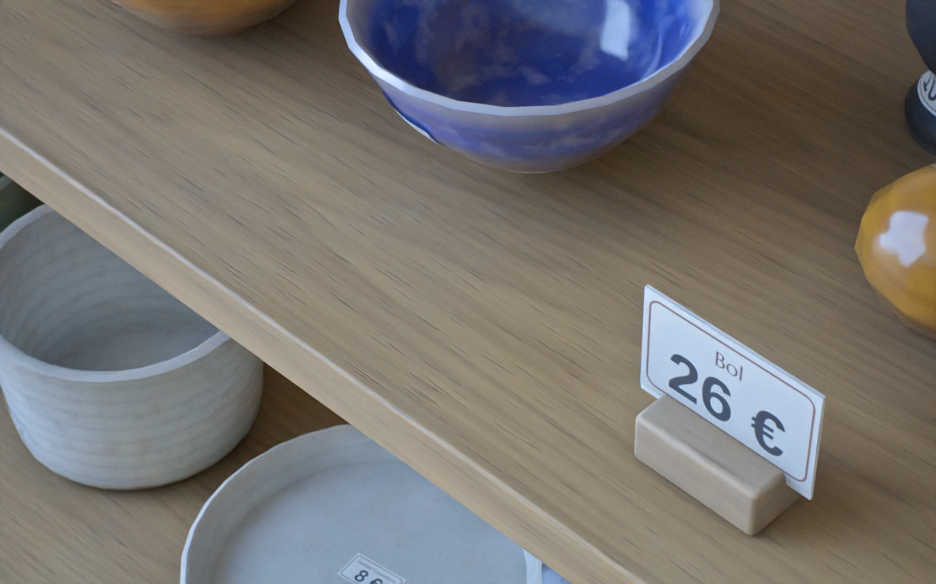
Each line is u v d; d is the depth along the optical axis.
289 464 0.970
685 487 0.532
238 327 0.599
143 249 0.617
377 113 0.649
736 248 0.601
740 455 0.522
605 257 0.599
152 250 0.613
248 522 0.956
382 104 0.652
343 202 0.619
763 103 0.648
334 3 0.691
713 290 0.589
